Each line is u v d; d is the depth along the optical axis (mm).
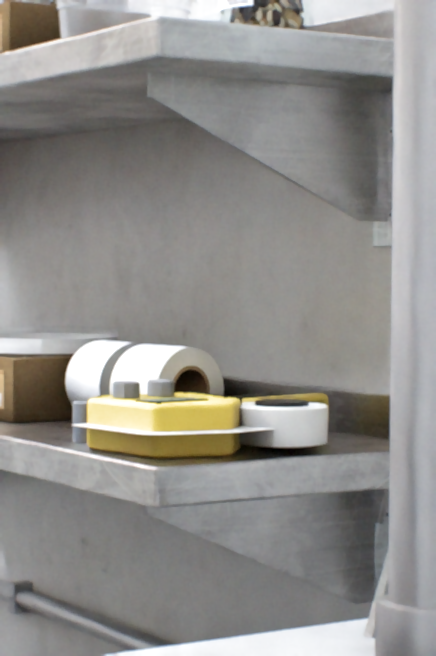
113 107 1451
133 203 1646
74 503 1760
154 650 925
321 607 1391
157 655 914
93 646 1729
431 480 556
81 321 1741
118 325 1674
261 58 1143
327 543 1285
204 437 1164
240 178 1485
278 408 1187
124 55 1135
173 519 1209
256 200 1464
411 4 553
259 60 1142
